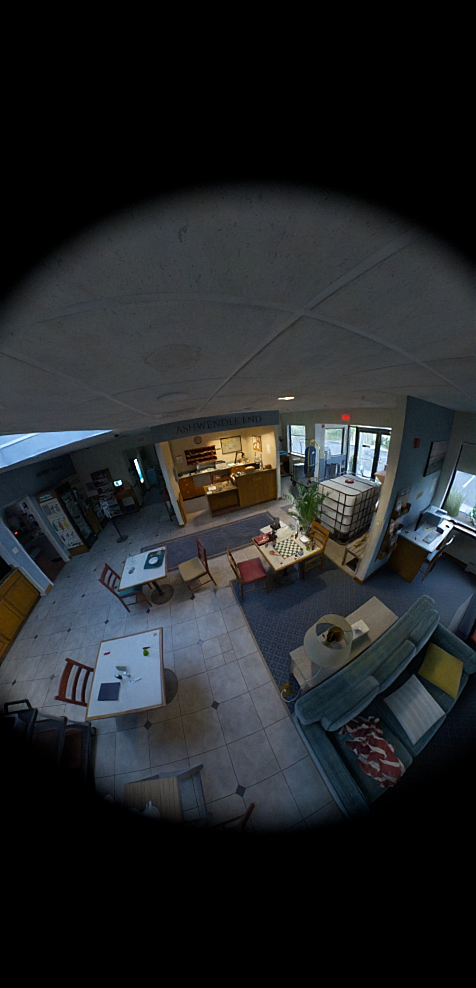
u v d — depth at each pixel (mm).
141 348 322
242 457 6838
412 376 648
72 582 2836
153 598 2585
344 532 3267
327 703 801
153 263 113
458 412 1840
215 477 6459
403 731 667
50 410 480
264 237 101
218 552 3624
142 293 157
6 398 246
